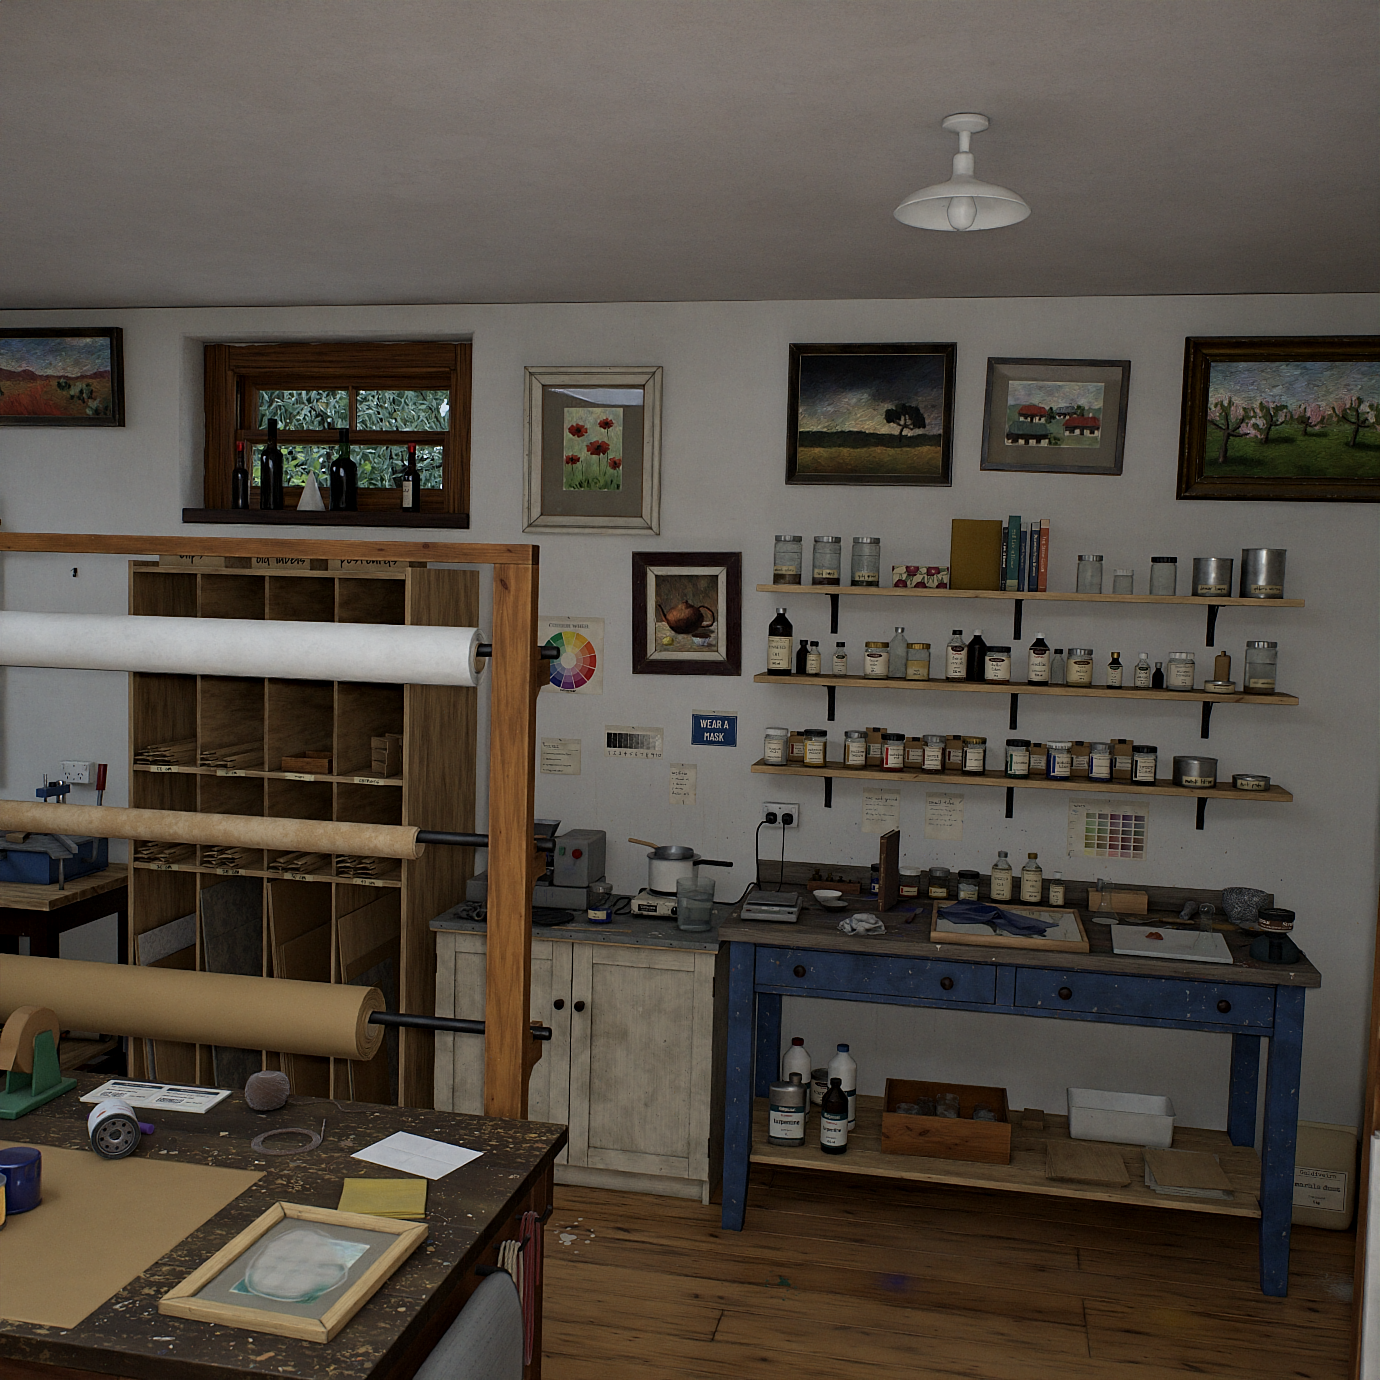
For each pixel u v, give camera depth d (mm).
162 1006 2808
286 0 2295
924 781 4353
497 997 2569
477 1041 4369
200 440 5139
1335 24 2269
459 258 4118
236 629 2751
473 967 4356
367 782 4320
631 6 2284
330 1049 2750
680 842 4755
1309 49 2374
